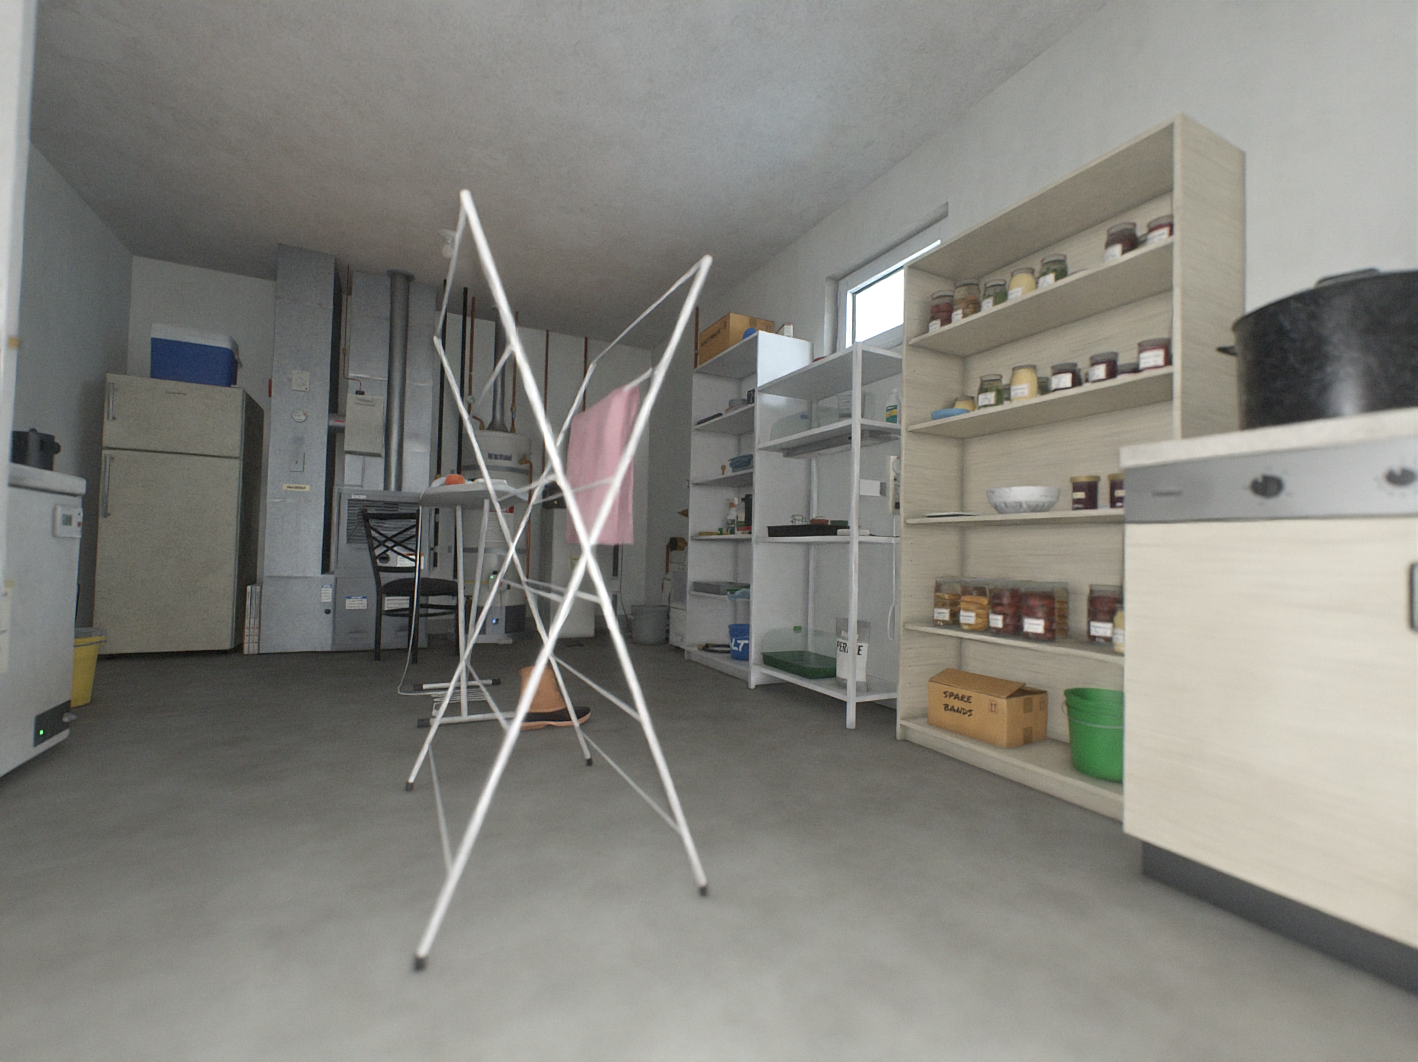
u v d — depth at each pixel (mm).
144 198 3200
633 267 3843
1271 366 1180
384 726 2222
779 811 1571
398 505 3872
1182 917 1143
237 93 2433
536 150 2737
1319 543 1012
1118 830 1508
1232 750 1107
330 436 3919
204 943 1001
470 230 3443
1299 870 1020
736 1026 853
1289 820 1034
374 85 2373
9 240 1065
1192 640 1168
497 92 2394
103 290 3486
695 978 947
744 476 3363
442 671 3223
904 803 1642
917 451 2269
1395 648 931
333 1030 829
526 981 932
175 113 2556
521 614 4441
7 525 1579
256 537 4041
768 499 3132
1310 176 1496
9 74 1067
